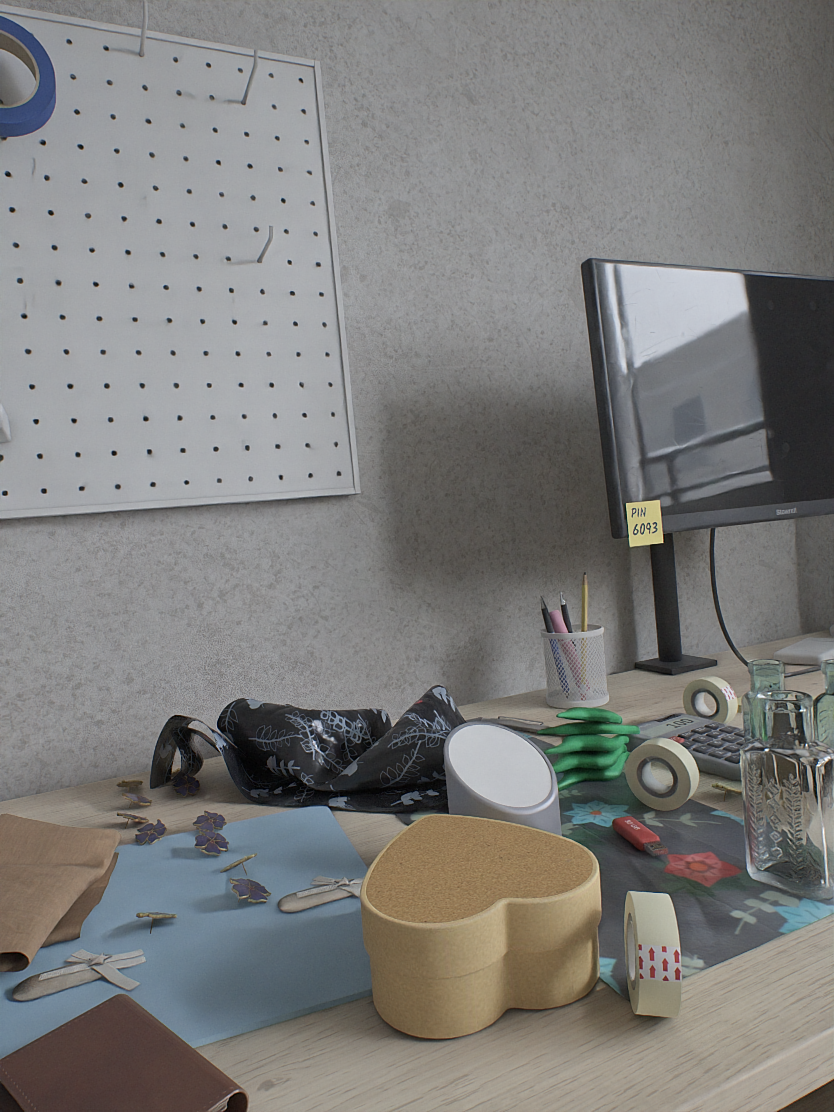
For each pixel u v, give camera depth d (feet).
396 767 2.234
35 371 2.667
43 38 2.675
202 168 2.905
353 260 3.253
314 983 1.362
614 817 1.991
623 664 3.871
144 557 2.901
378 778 2.247
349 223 3.245
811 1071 1.125
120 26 2.772
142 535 2.898
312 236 3.088
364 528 3.278
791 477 3.168
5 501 2.629
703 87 4.089
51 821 2.365
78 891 1.719
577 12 3.741
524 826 1.503
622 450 2.805
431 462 3.412
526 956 1.240
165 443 2.851
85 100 2.732
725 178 4.158
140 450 2.814
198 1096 1.045
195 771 2.580
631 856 1.753
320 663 3.196
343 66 3.232
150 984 1.407
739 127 4.201
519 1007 1.250
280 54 3.021
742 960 1.333
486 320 3.529
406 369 3.359
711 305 3.028
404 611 3.358
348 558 3.247
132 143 2.799
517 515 3.603
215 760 2.866
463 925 1.176
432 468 3.414
